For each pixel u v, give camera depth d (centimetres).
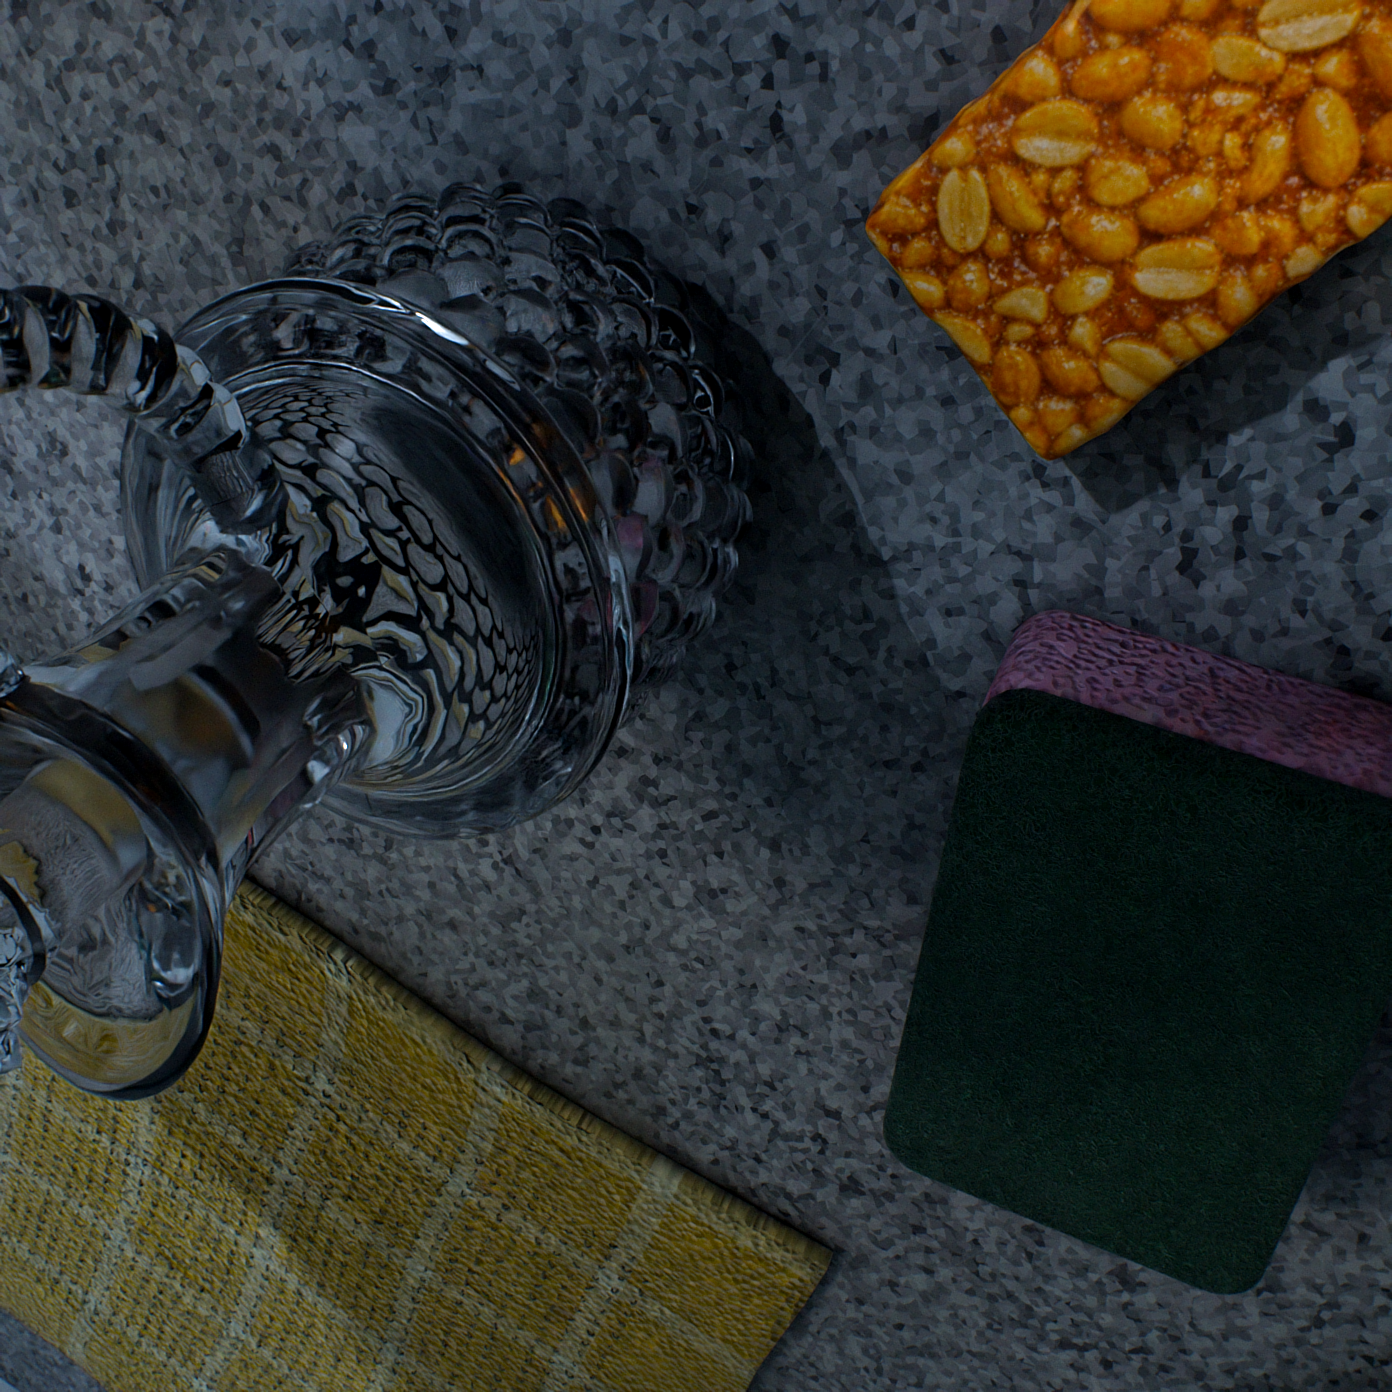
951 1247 32.1
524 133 24.0
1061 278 20.2
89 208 28.2
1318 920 21.2
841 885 28.6
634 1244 35.7
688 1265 35.0
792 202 22.7
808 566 25.6
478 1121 35.8
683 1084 33.1
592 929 31.9
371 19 24.1
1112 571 23.5
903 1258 32.9
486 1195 37.2
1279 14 17.8
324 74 24.9
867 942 29.1
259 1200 41.9
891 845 27.7
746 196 23.0
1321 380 20.9
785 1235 33.6
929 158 20.3
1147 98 18.8
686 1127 33.7
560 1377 39.9
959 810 22.8
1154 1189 24.8
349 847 33.8
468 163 24.6
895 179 20.9
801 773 27.8
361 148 25.3
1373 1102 26.2
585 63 23.0
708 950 30.9
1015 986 23.9
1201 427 21.9
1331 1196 27.5
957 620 25.0
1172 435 22.1
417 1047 35.3
